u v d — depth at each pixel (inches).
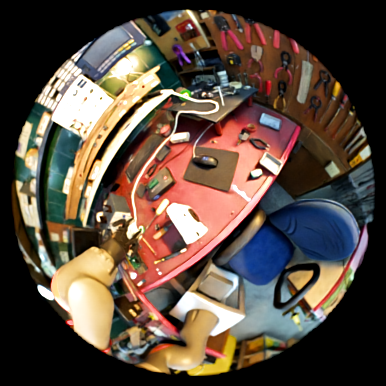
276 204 35.41
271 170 11.99
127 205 22.18
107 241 7.53
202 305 14.86
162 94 14.28
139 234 12.84
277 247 18.84
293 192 28.93
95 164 15.15
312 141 10.09
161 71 17.49
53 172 11.81
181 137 19.41
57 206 16.84
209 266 32.83
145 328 10.82
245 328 17.80
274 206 35.64
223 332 12.72
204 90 16.01
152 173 21.18
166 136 23.07
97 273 4.04
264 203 37.81
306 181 19.17
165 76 19.89
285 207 11.78
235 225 13.30
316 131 7.63
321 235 5.97
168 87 24.24
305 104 5.89
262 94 12.24
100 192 33.91
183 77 22.32
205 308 14.32
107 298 2.80
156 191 17.93
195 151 18.48
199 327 8.89
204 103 14.78
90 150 12.13
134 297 16.23
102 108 9.40
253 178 13.51
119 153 31.24
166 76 20.06
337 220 2.93
